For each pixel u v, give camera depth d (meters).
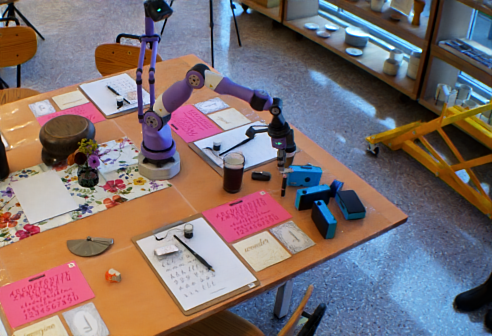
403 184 3.062
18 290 1.577
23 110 2.346
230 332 1.839
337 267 2.610
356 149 3.339
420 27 3.474
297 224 1.729
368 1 3.729
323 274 2.582
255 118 2.208
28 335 1.454
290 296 2.319
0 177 1.956
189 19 5.011
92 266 1.638
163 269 1.607
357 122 3.574
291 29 4.782
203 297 1.520
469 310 2.345
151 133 1.845
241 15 5.058
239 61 4.300
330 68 4.181
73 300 1.541
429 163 3.081
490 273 2.503
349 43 4.165
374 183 3.079
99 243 1.694
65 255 1.677
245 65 4.243
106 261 1.650
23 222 1.798
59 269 1.633
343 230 1.697
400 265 2.591
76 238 1.731
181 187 1.895
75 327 1.470
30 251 1.697
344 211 1.737
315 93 3.881
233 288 1.539
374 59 3.992
